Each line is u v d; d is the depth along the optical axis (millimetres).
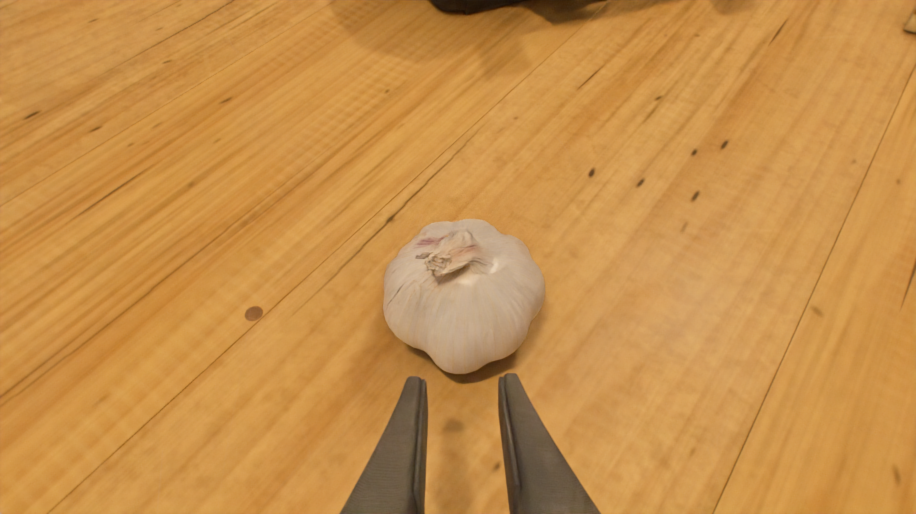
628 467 180
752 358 203
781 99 288
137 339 208
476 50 314
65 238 236
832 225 239
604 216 242
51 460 182
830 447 184
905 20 330
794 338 207
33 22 331
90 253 231
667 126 276
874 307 215
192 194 250
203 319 213
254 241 235
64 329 210
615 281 222
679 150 266
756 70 302
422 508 113
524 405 130
